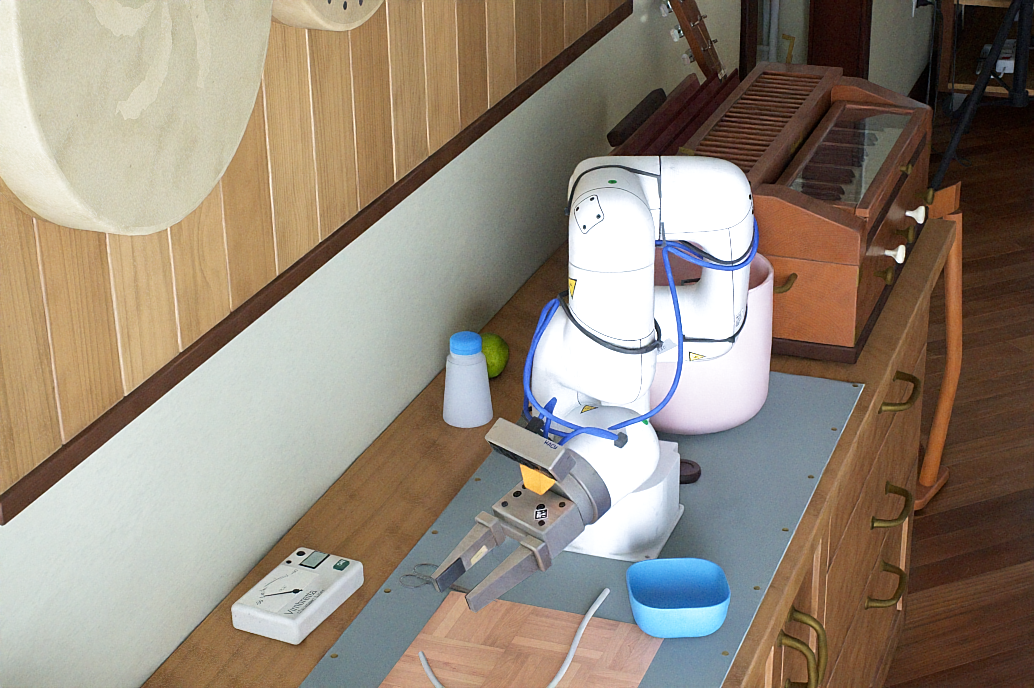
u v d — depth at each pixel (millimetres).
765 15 5205
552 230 2838
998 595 3447
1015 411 4122
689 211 1784
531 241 2755
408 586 1980
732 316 1905
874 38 5246
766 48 5216
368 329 2244
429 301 2414
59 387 1606
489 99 2471
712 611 1853
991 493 3793
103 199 1502
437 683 1810
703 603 1930
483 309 2603
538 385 1817
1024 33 5359
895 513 2930
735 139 2574
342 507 2146
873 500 2685
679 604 1931
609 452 1774
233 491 1971
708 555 2029
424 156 2290
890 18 5454
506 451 1741
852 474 2473
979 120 5985
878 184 2497
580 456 1770
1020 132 5869
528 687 1811
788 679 2206
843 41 5036
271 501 2059
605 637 1887
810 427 2299
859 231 2382
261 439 2017
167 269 1750
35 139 1410
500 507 1774
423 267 2380
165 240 1740
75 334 1619
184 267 1779
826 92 2777
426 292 2400
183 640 1910
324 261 2046
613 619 1919
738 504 2129
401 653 1870
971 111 5313
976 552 3586
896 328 2568
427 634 1898
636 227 1709
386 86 2159
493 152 2561
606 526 2015
